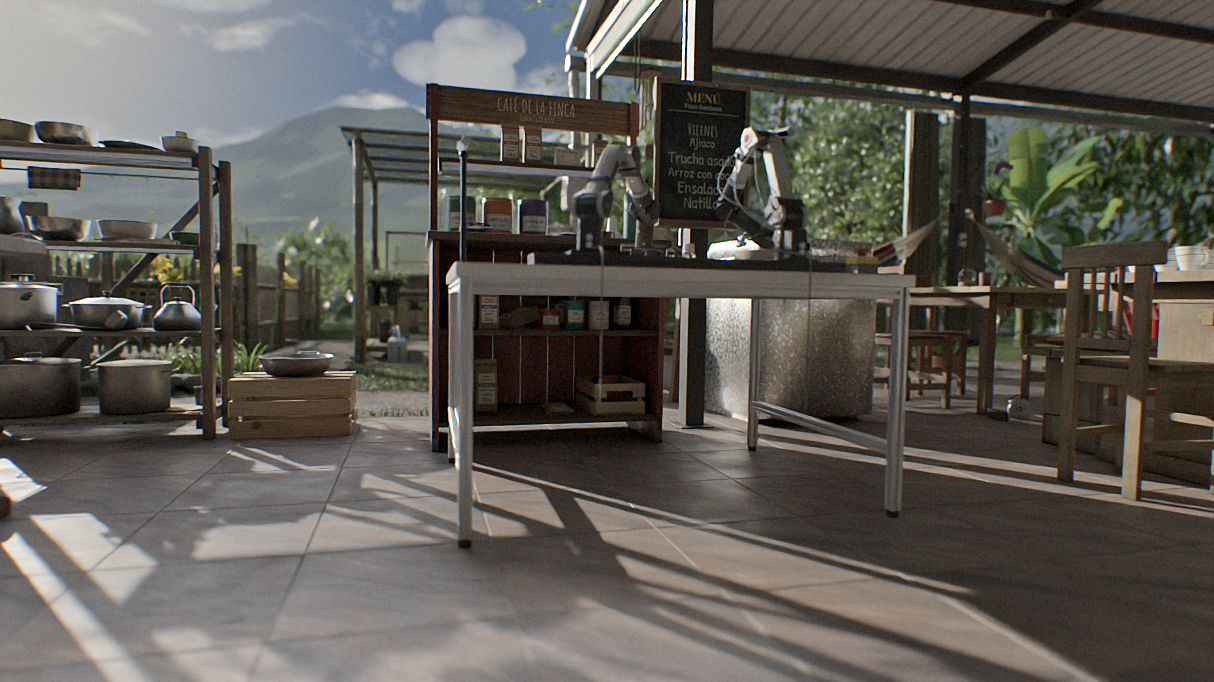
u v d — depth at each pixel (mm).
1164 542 1862
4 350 4313
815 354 3590
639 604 1428
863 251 2033
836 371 3641
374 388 4826
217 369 4673
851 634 1312
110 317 2862
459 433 1715
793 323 3547
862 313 3694
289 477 2392
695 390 3484
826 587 1529
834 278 1935
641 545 1775
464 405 1722
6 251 1784
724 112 3424
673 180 3373
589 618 1361
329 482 2336
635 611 1395
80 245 2832
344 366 6345
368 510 2033
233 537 1787
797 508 2121
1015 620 1381
